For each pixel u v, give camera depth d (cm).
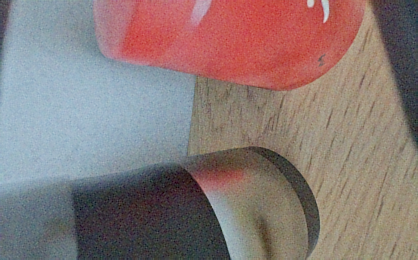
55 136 16.0
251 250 7.5
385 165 10.1
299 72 10.6
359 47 10.9
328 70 11.8
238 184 9.2
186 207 7.2
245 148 14.5
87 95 16.8
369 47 10.6
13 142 14.4
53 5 14.1
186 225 6.7
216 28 5.8
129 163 20.8
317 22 7.8
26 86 14.2
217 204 7.8
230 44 6.7
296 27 7.4
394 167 9.8
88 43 16.0
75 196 6.3
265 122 15.8
